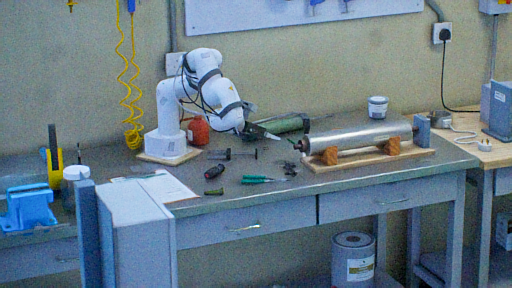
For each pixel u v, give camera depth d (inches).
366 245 181.22
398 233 195.70
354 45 180.98
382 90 185.71
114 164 159.94
